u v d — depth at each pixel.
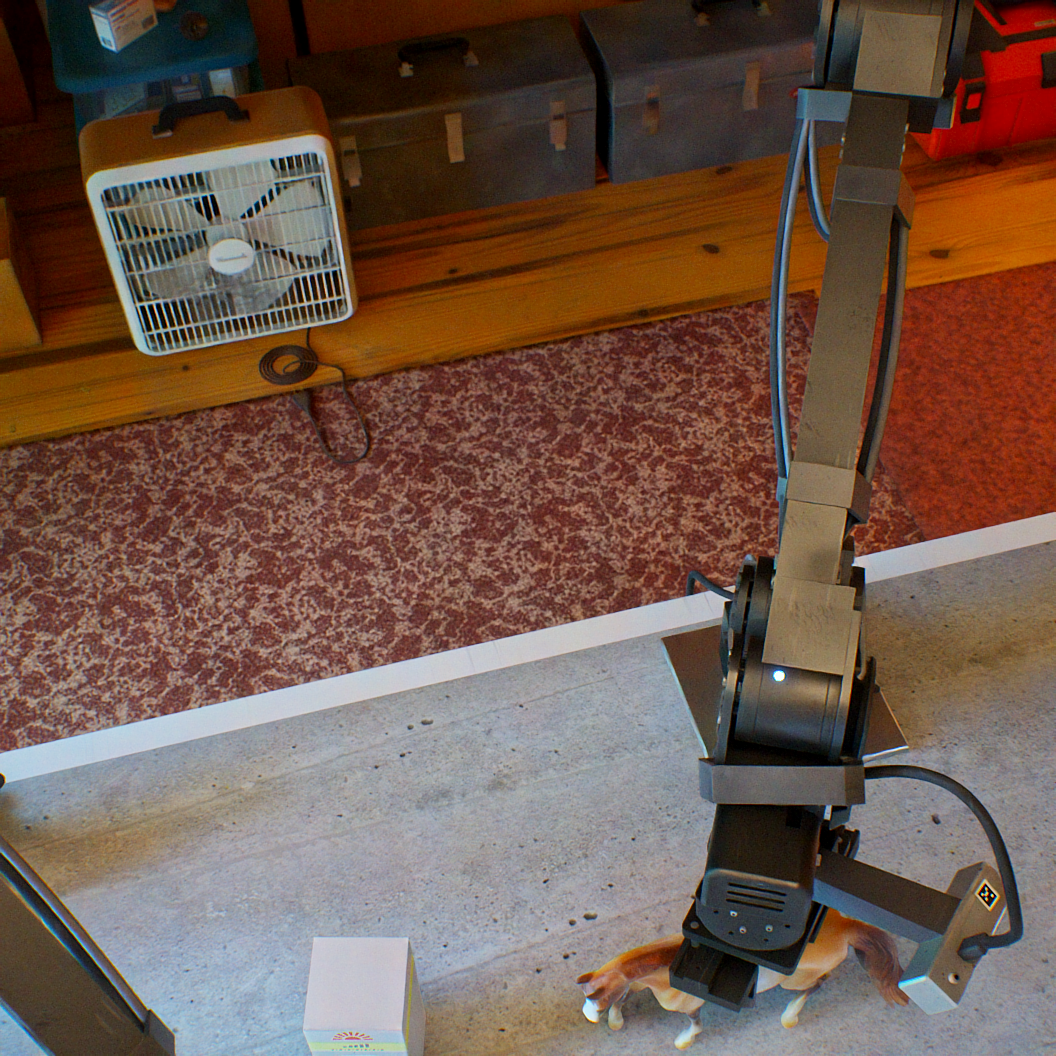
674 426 2.355
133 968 1.060
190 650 2.107
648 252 2.639
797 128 0.941
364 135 2.558
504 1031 1.021
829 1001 1.027
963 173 2.753
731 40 2.640
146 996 1.047
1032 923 1.058
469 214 2.726
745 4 2.714
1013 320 2.485
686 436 2.340
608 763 1.155
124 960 1.064
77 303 2.605
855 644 0.771
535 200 2.746
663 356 2.459
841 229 0.829
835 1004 1.025
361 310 2.568
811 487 0.802
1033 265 2.572
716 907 0.786
